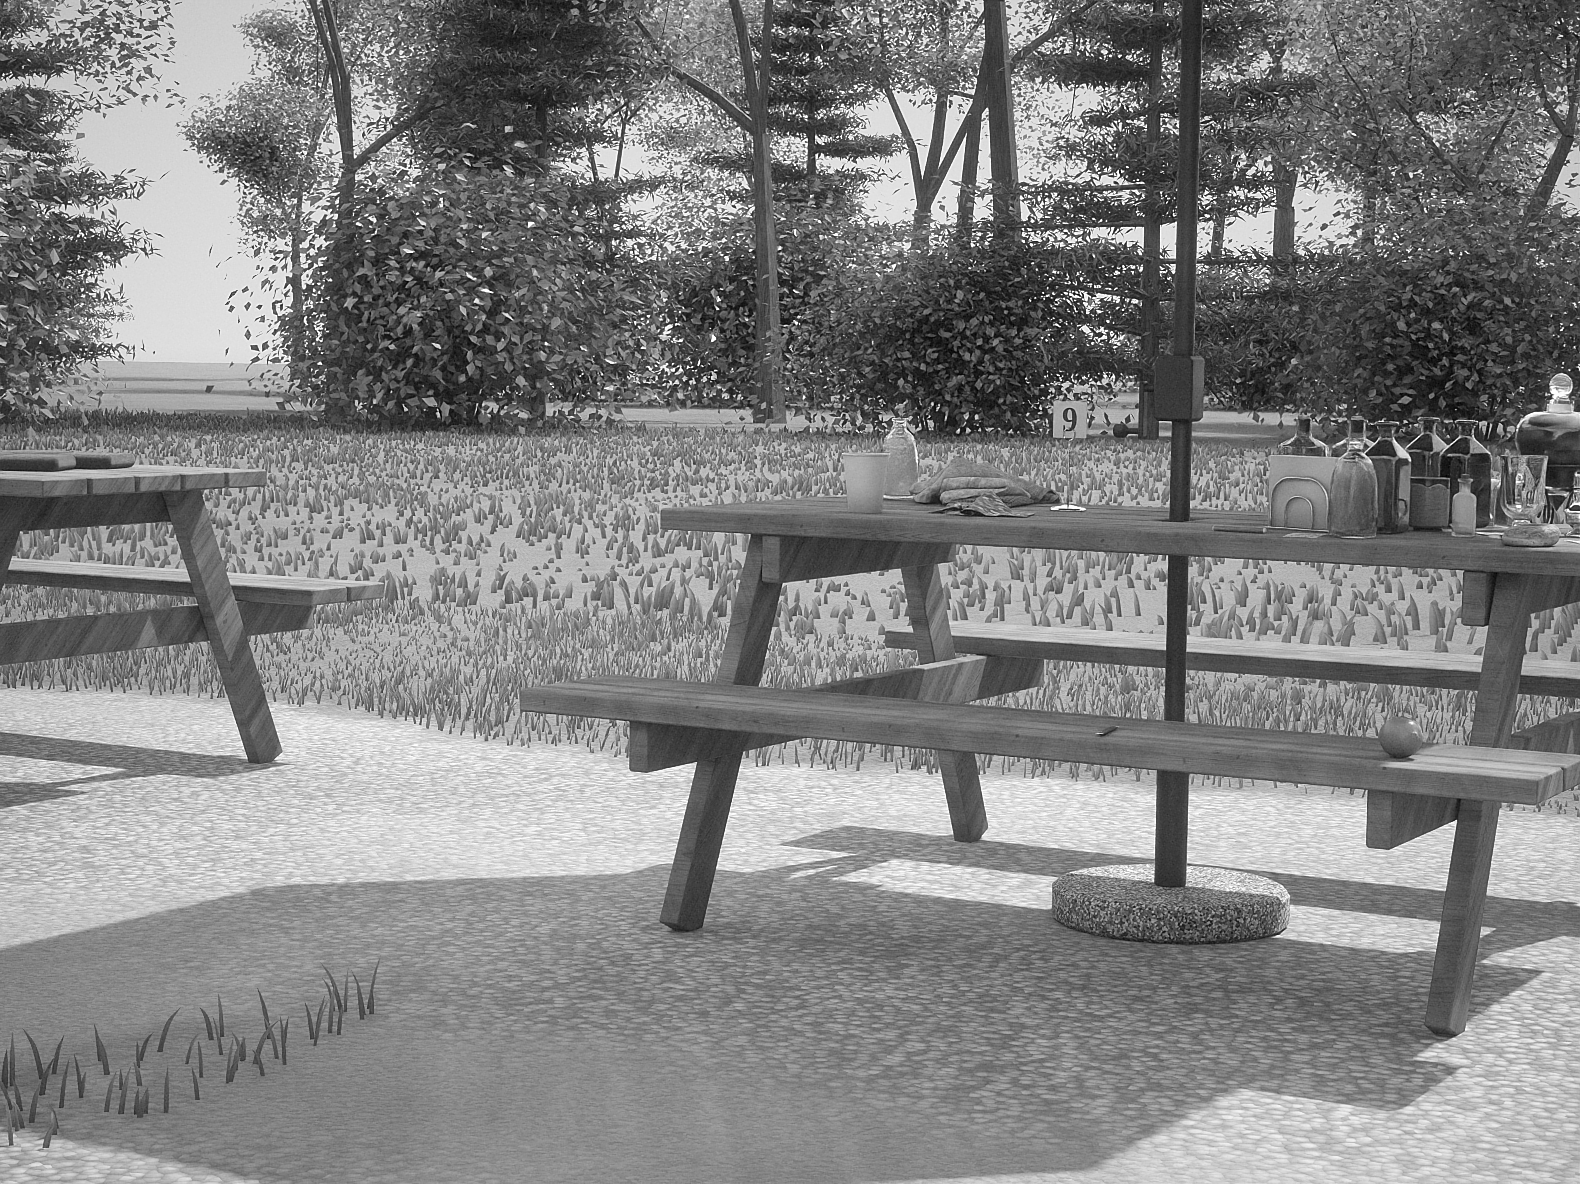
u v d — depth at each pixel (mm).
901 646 6095
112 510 6628
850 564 5434
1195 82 5092
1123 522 5057
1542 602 4819
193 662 9160
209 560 6860
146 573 7362
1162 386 5139
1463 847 4421
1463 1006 4392
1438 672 5491
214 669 8793
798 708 4734
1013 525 4945
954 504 5398
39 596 11162
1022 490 5587
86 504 6554
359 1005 4388
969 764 6026
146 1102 3826
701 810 5107
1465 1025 4407
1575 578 4995
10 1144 3671
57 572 7366
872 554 5508
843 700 4852
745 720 4720
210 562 6863
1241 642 5939
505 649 9633
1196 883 5250
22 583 7429
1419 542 4604
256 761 7064
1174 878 5205
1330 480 4828
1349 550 4631
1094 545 4864
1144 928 5035
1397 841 4208
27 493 6154
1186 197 5110
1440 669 5491
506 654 9634
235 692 6977
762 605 5244
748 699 4848
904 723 4570
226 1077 3995
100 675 8654
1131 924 5043
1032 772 7078
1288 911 5179
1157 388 5145
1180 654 5181
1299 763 4226
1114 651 5839
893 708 4751
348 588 7059
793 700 4849
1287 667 5648
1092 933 5097
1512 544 4534
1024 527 4931
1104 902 5078
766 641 5264
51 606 11168
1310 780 4219
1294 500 4892
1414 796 4267
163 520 6778
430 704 7947
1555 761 4221
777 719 4688
